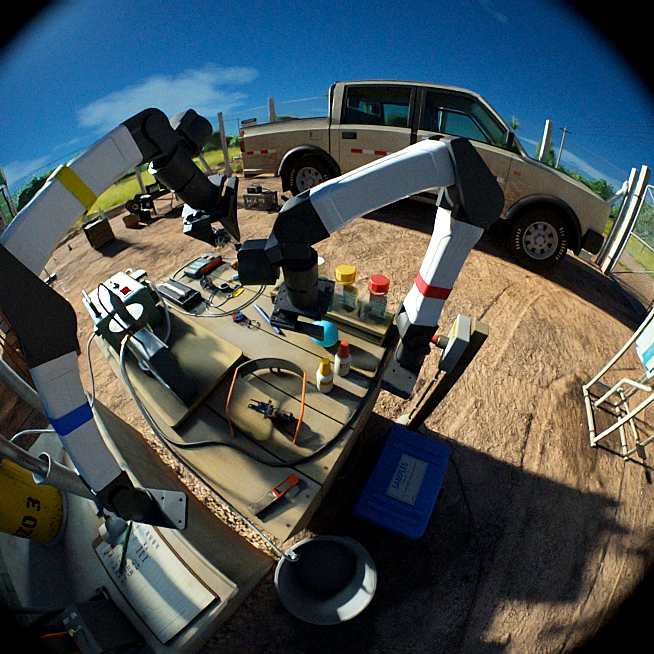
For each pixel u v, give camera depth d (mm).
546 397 954
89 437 192
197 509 619
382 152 2174
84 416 187
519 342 1274
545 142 1983
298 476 358
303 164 2791
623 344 1093
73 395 174
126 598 208
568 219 1486
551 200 1382
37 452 418
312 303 414
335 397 468
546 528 481
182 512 292
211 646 305
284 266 331
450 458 838
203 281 742
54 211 121
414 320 387
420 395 1087
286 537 283
